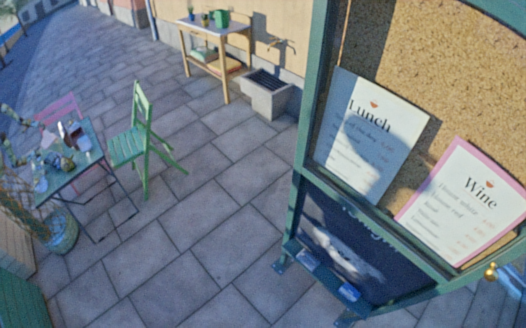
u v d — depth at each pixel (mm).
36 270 1283
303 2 1672
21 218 1082
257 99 2349
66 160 1086
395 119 405
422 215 457
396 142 428
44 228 1238
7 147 749
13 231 1184
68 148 1266
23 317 756
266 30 2157
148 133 1501
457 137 325
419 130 378
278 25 2012
